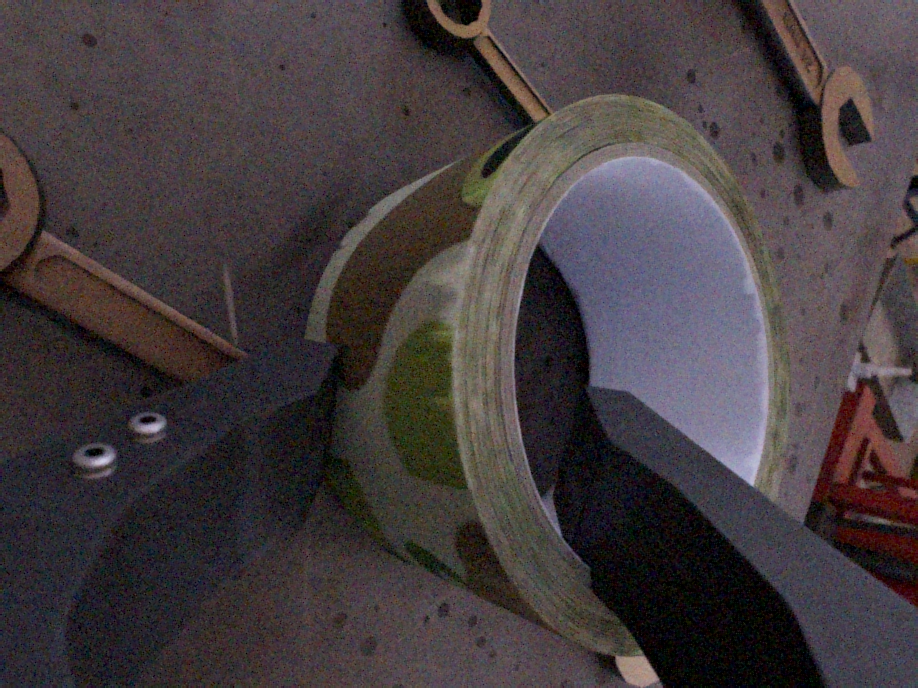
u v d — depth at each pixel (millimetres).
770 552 68
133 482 61
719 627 69
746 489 81
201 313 115
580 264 160
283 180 123
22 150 91
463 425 79
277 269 123
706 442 139
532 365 164
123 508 57
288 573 126
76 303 98
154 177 110
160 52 110
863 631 58
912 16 309
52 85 101
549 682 171
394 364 90
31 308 100
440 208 94
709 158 121
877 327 2313
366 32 133
